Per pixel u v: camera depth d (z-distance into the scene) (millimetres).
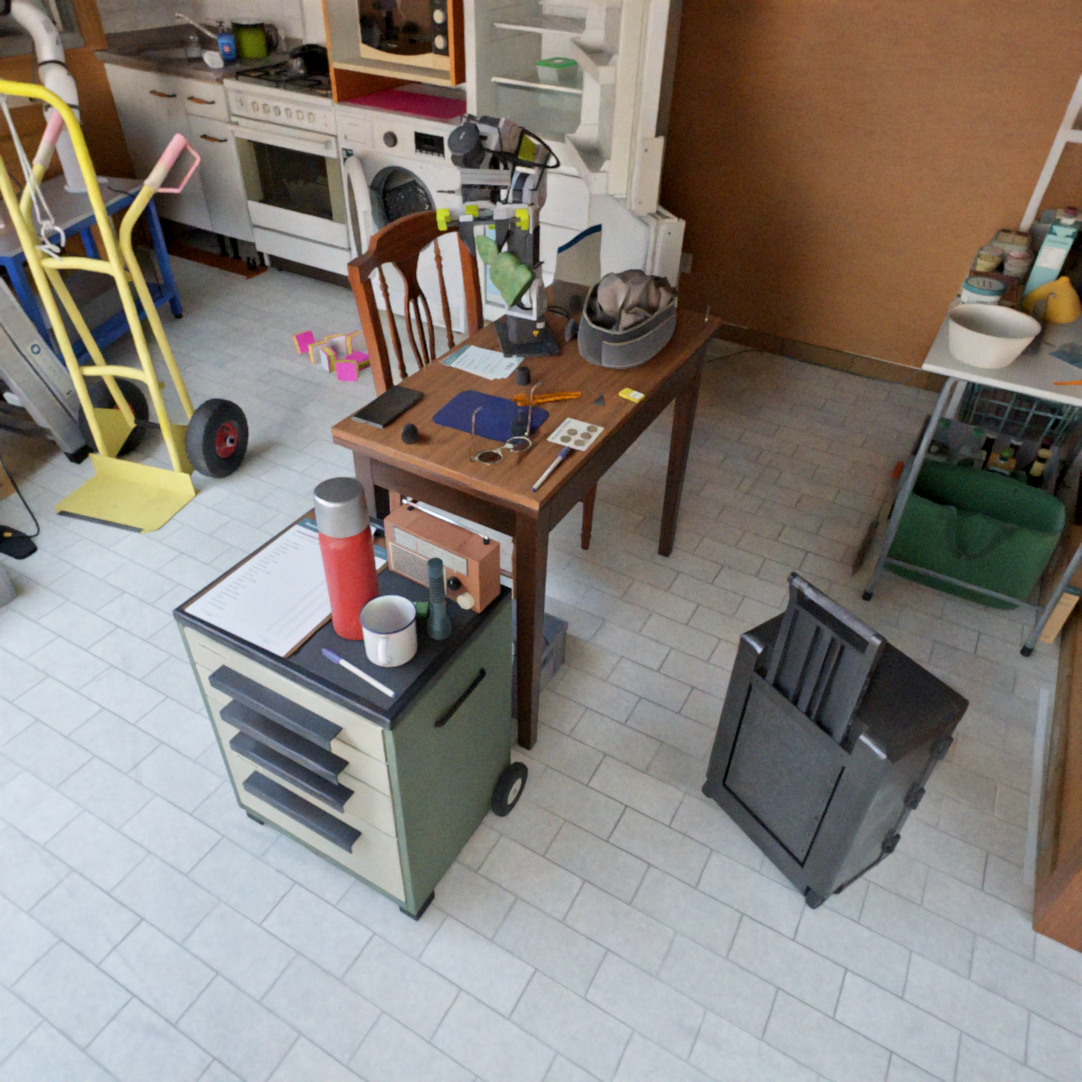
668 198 3497
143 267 4161
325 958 1555
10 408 2751
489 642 1445
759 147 3215
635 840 1759
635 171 2377
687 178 3414
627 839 1760
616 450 1750
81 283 3353
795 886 1658
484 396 1714
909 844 1773
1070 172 2787
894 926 1634
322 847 1622
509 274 1438
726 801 1765
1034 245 2573
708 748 1951
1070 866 1554
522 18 3097
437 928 1602
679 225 2500
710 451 2974
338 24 3263
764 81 3088
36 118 3325
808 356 3545
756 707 1569
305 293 3978
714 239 3491
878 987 1544
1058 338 2033
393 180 3651
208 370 3343
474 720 1505
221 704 1497
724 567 2469
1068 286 2079
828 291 3372
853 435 3086
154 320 2386
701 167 3363
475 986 1522
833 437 3071
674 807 1824
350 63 3281
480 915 1624
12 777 1844
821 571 2468
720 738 1703
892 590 2410
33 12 2886
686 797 1845
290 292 3981
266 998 1499
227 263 4199
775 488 2802
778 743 1550
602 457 1689
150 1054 1428
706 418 3157
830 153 3105
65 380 2700
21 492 2665
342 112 3346
